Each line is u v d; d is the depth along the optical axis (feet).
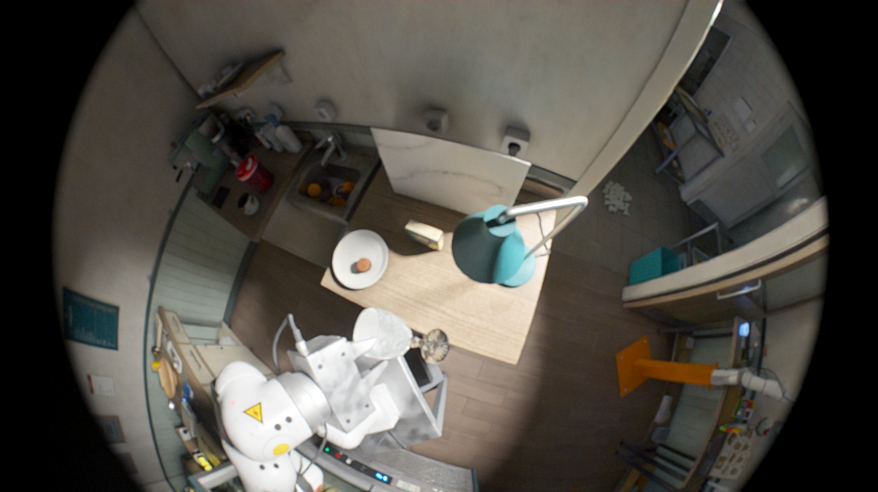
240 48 1.263
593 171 1.747
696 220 5.026
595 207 5.505
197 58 1.184
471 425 3.951
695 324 3.180
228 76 1.407
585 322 4.522
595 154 1.596
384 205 2.532
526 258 2.029
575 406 3.815
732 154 2.274
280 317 5.039
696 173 4.301
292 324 0.677
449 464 3.554
